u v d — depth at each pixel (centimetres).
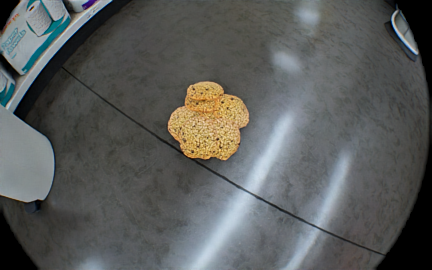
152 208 47.8
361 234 39.4
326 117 55.5
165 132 56.1
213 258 42.0
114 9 80.1
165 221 46.4
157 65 65.9
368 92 58.6
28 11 41.2
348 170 48.4
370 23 77.7
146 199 48.8
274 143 53.4
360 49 67.8
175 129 52.5
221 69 63.8
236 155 52.6
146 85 62.8
